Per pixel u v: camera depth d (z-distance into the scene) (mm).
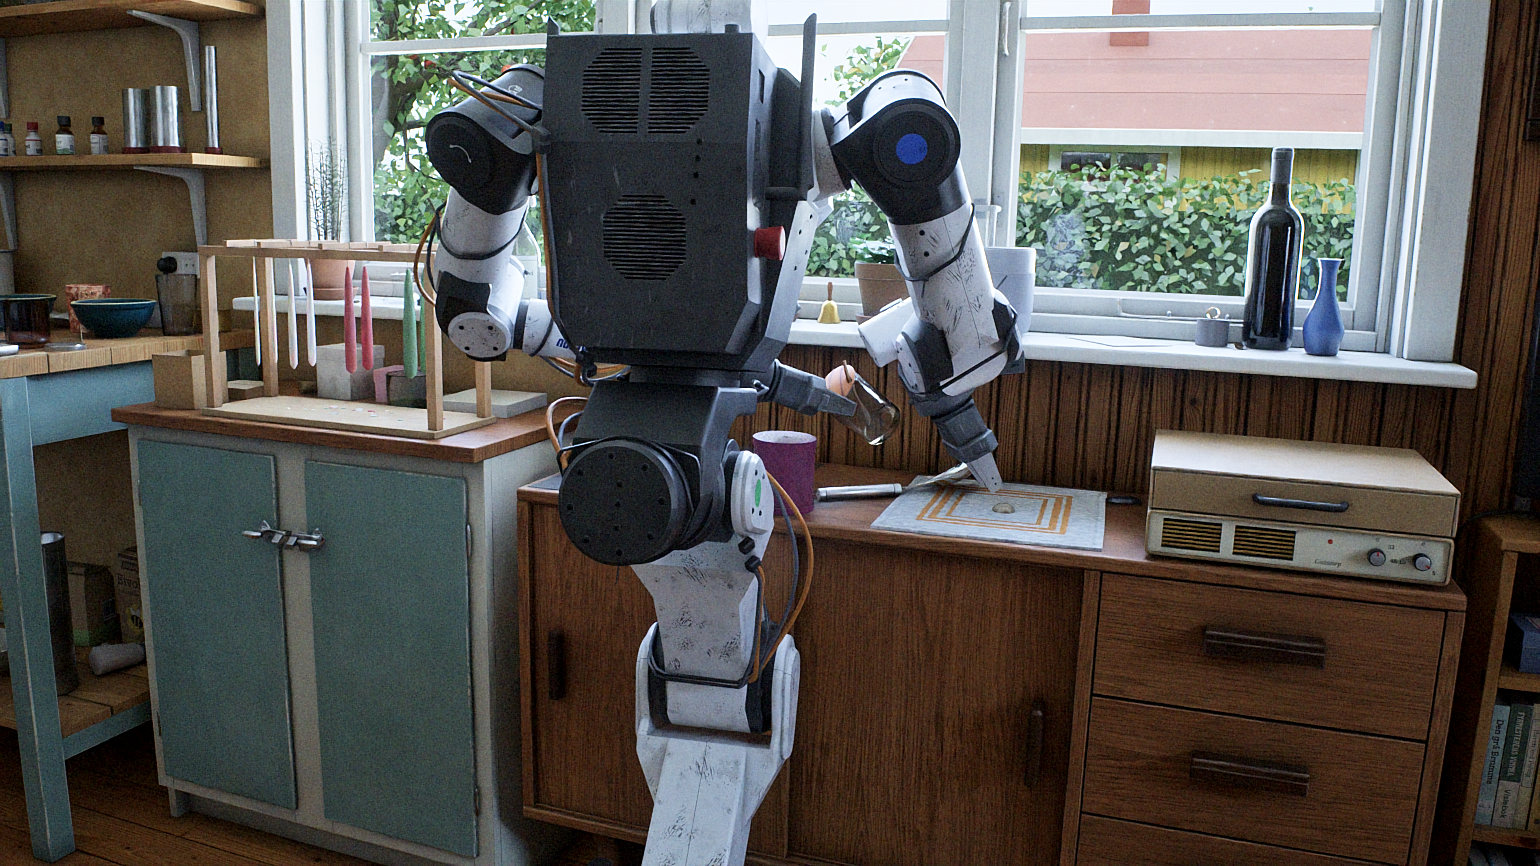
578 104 1031
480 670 1772
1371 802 1346
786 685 1394
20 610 1842
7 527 1821
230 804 2015
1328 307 1611
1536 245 1540
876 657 1569
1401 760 1327
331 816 1919
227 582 1916
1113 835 1462
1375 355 1655
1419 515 1290
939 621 1530
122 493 2553
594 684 1709
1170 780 1426
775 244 1047
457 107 1162
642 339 1071
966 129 1854
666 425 1066
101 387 1975
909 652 1551
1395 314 1662
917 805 1582
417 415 1865
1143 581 1400
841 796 1620
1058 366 1792
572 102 1032
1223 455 1455
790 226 1111
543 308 1452
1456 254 1558
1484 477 1606
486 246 1320
